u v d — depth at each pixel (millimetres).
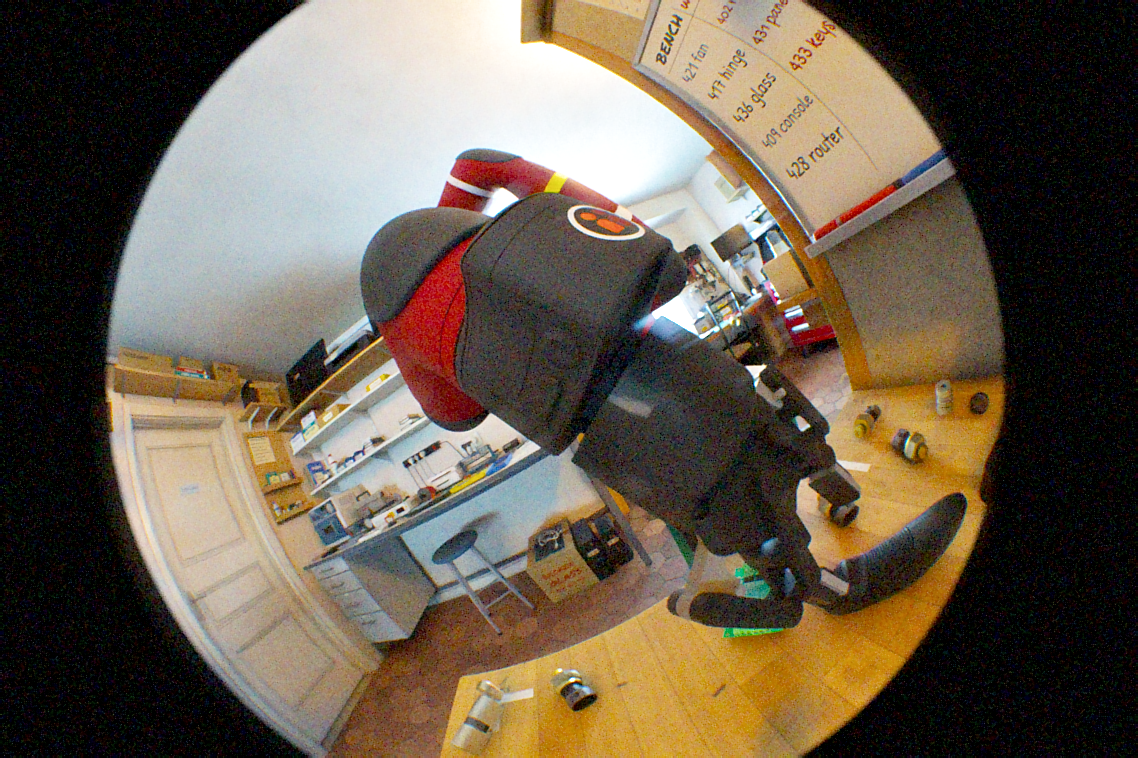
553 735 80
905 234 78
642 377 77
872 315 178
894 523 69
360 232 1081
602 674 142
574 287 59
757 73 107
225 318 681
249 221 481
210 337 632
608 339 65
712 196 2316
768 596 65
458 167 352
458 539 1288
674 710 74
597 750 56
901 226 79
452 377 110
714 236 2535
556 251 62
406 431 1484
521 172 352
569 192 372
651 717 76
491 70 604
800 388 1601
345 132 527
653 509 86
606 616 919
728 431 69
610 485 94
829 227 156
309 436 1428
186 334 433
